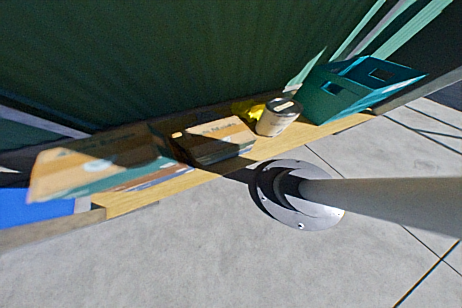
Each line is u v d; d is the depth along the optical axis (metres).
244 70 0.486
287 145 0.462
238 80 0.525
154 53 0.326
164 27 0.287
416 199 0.168
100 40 0.265
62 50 0.258
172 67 0.369
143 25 0.270
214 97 0.559
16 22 0.207
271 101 0.359
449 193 0.145
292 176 0.491
